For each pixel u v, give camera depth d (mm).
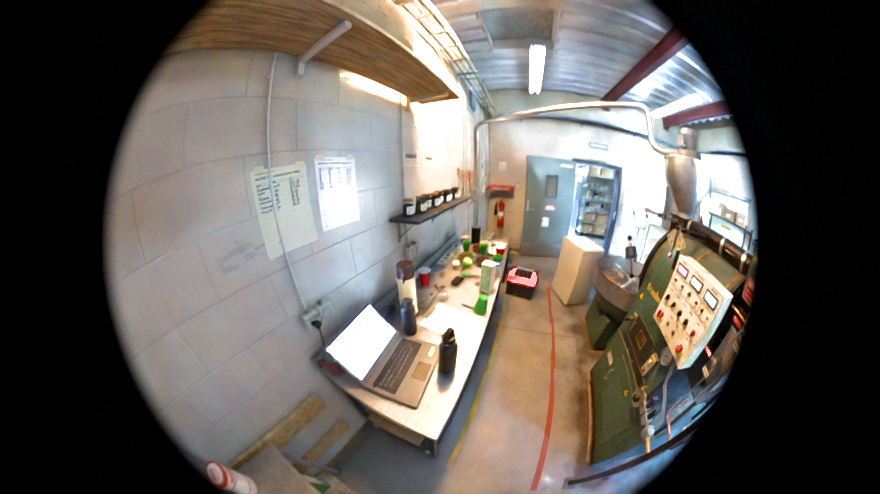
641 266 1343
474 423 998
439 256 1791
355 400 811
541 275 2971
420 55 1023
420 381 632
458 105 1831
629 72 933
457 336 880
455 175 1984
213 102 199
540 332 1816
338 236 773
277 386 473
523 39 1454
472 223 2941
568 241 2192
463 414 1085
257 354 427
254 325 435
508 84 2795
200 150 222
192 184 226
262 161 422
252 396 355
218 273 331
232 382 301
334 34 297
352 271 872
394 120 965
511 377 1358
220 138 270
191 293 239
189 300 229
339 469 564
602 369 951
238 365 345
